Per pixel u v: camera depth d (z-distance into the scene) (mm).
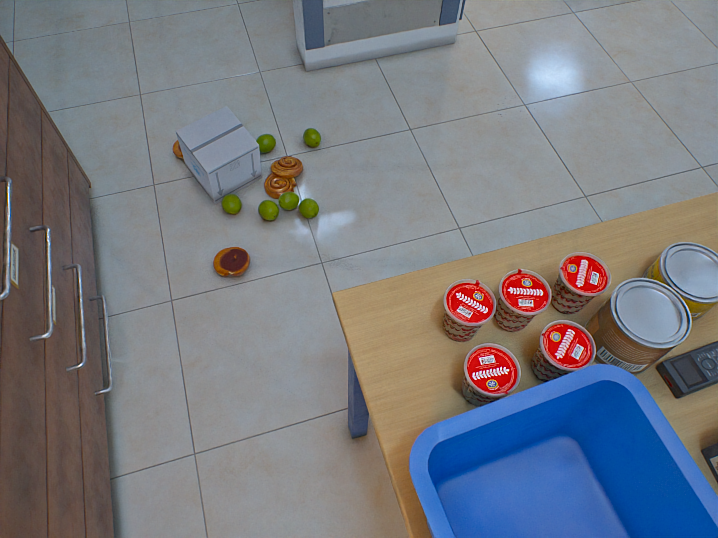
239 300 1586
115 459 1352
